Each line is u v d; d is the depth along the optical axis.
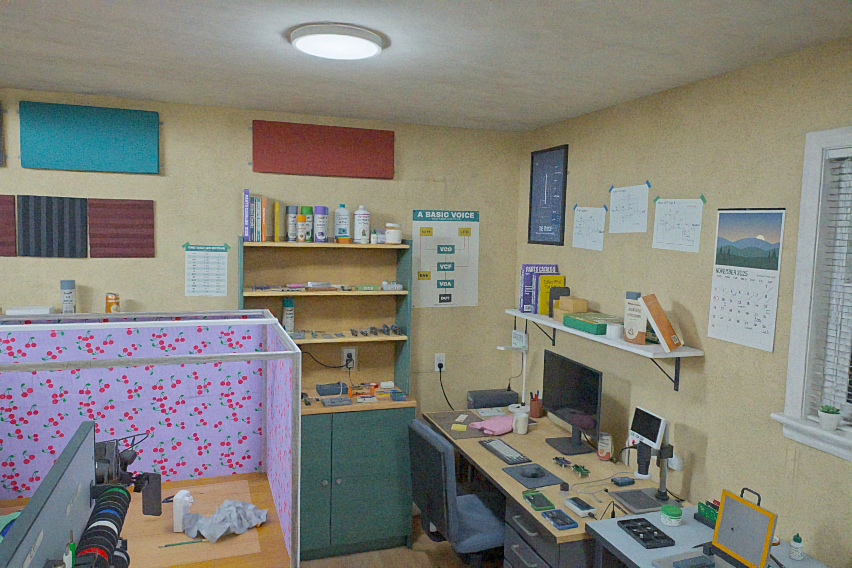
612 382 3.004
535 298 3.382
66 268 3.130
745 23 1.793
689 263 2.512
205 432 2.656
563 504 2.424
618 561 2.322
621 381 2.937
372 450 3.332
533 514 2.331
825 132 1.932
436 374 3.854
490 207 3.872
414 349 3.790
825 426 1.911
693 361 2.492
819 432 1.919
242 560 2.023
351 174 3.515
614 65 2.279
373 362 3.689
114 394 2.516
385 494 3.380
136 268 3.236
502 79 2.536
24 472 2.426
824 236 1.982
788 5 1.645
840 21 1.755
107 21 1.934
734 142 2.292
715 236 2.381
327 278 3.552
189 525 2.201
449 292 3.832
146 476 2.298
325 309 3.565
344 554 3.394
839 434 1.877
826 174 1.961
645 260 2.770
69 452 1.021
